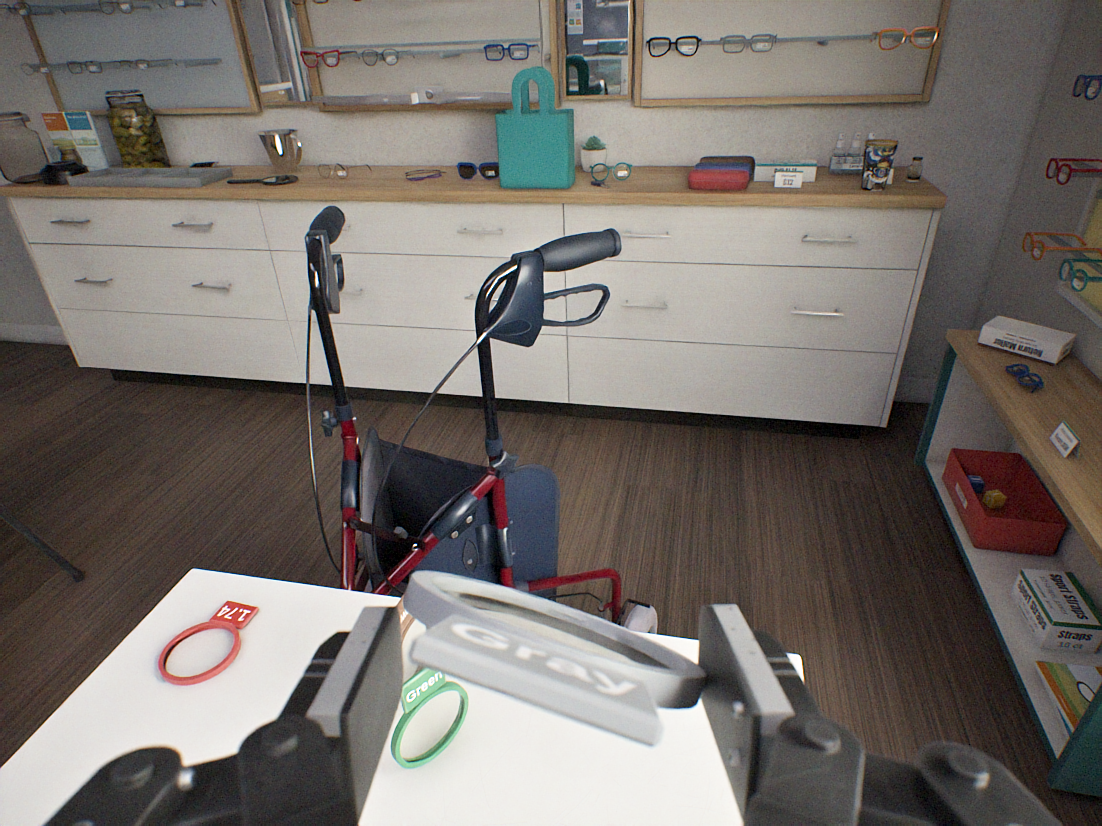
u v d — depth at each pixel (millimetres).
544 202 1930
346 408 1086
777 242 1866
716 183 1840
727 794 471
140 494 2092
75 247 2394
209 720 538
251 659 589
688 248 1928
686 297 2002
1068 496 1157
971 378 1802
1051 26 1798
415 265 2141
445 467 1225
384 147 2355
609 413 2359
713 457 2147
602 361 2172
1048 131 1832
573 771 490
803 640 1511
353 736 110
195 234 2259
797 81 1967
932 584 1642
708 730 514
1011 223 2011
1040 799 1192
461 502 1001
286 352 2429
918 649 1478
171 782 92
